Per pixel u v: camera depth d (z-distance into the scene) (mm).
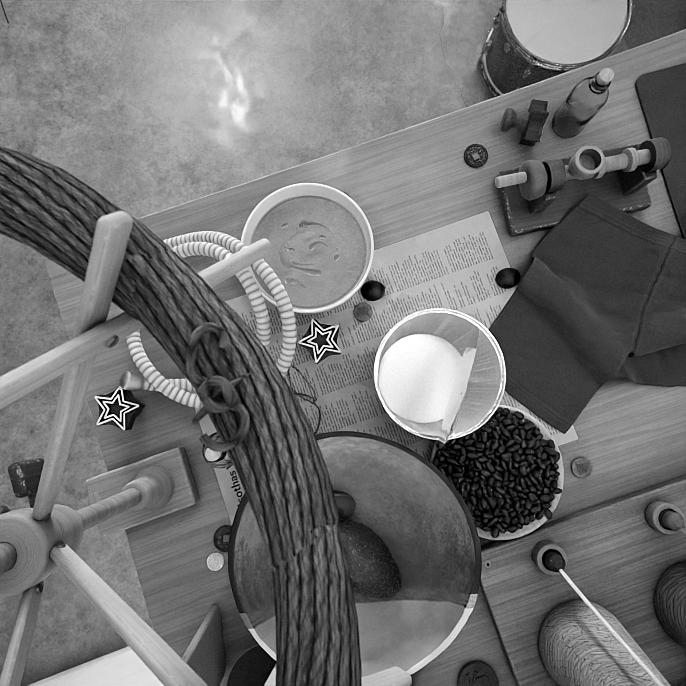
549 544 586
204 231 613
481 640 609
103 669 1322
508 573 599
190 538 622
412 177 667
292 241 611
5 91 1591
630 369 630
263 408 211
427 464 548
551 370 638
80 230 218
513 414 608
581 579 599
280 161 1567
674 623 565
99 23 1612
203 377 205
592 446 631
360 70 1595
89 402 639
